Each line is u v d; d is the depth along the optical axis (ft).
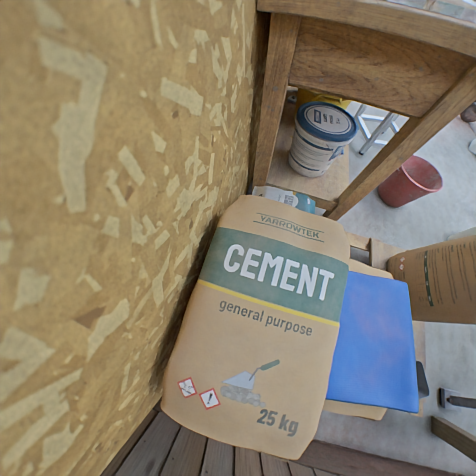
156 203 0.691
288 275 1.086
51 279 0.341
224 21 0.683
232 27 0.771
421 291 1.833
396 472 1.629
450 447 1.840
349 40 1.021
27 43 0.197
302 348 0.928
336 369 1.381
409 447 1.881
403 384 1.287
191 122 0.743
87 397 0.519
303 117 2.232
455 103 1.052
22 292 0.286
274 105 1.624
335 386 1.315
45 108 0.248
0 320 0.256
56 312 0.366
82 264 0.416
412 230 3.300
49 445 0.391
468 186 3.846
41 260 0.312
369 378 1.361
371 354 1.447
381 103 1.298
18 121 0.221
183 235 1.060
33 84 0.222
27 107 0.225
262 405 0.814
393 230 3.300
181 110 0.641
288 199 2.235
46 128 0.260
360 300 1.641
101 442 0.649
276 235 1.188
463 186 3.841
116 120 0.393
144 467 1.116
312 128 2.107
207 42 0.628
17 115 0.217
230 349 0.923
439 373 2.243
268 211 1.319
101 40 0.289
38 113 0.242
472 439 1.534
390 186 3.276
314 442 1.933
